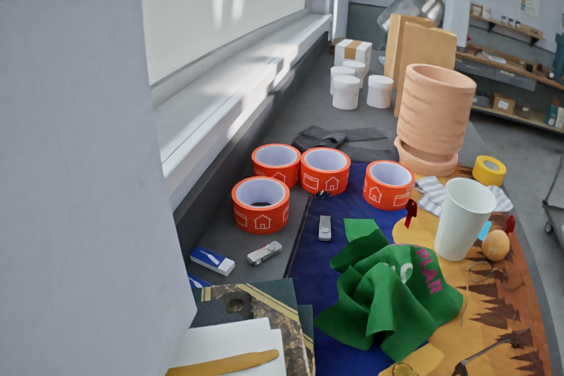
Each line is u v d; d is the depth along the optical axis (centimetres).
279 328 32.5
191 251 51.0
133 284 19.3
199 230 53.1
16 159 9.8
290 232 56.2
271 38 112.2
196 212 51.0
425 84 61.0
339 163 68.2
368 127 89.4
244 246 53.4
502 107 312.6
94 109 14.0
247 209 53.1
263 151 69.3
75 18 11.1
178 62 66.8
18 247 10.2
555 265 158.6
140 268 20.0
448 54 81.3
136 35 15.7
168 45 61.5
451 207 45.7
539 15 273.3
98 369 15.5
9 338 9.3
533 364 32.2
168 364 24.8
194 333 29.6
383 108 102.3
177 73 64.4
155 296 22.2
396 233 55.9
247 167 72.3
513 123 344.8
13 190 9.8
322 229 55.3
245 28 100.2
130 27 15.0
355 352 38.0
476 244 53.1
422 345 38.1
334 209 61.1
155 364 22.6
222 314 33.2
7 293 9.5
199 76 73.5
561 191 226.4
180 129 51.0
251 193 60.9
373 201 61.4
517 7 280.2
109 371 16.6
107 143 15.5
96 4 12.1
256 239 54.7
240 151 67.0
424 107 63.4
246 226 55.3
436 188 66.0
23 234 10.5
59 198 12.6
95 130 14.4
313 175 62.6
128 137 17.1
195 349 28.2
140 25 15.8
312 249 53.0
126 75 15.8
